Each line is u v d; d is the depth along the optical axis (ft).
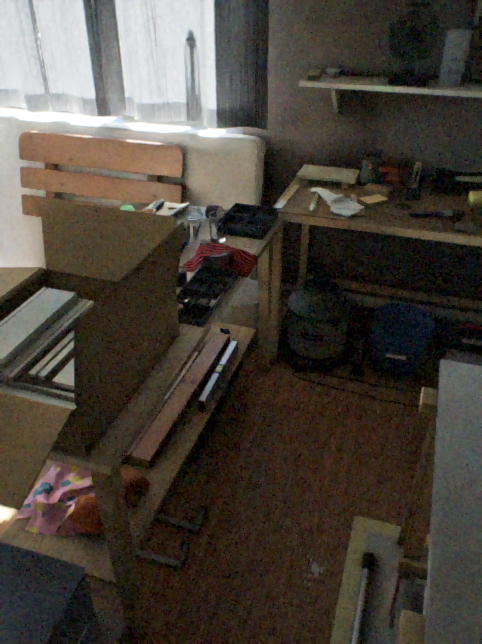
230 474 6.706
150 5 8.058
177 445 6.124
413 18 7.132
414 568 4.853
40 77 9.263
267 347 8.087
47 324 4.413
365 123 8.346
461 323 8.217
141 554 5.761
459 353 7.896
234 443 7.135
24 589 3.857
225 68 8.177
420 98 7.932
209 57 8.043
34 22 8.850
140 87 8.659
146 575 5.607
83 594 3.988
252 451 7.019
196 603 5.363
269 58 8.298
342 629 5.151
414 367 8.254
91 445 3.744
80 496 5.158
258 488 6.528
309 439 7.194
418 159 8.373
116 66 8.925
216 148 8.693
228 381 7.093
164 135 8.906
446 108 7.893
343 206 7.240
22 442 3.368
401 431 7.317
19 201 10.163
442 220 6.996
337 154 8.719
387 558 5.763
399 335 7.774
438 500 3.421
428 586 2.958
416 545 4.832
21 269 5.057
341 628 5.159
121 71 8.991
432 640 2.718
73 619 3.890
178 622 5.209
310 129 8.650
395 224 6.890
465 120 7.896
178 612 5.289
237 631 5.140
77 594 3.893
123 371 4.010
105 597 5.413
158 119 8.923
